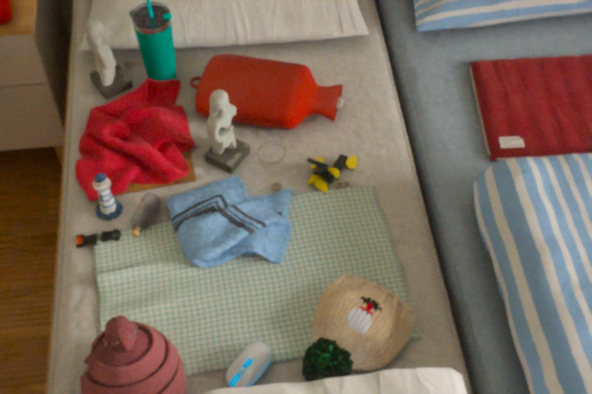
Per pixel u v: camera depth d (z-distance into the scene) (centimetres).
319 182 196.0
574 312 158.7
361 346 168.6
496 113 206.6
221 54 216.4
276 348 172.7
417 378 145.4
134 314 177.3
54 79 247.6
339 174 197.3
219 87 207.3
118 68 217.2
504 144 200.8
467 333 177.1
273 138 206.3
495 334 174.5
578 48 222.7
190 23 219.2
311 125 208.6
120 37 218.8
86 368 171.2
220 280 182.4
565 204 173.1
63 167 219.1
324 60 221.7
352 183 197.8
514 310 164.4
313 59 222.0
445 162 201.2
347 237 188.5
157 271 183.4
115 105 211.2
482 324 176.1
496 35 226.2
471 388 170.6
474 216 191.7
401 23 230.0
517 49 223.0
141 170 198.9
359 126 208.3
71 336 175.5
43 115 248.8
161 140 200.0
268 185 197.8
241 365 167.3
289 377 169.3
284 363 171.1
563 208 172.6
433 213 196.1
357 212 192.5
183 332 175.2
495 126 204.2
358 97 213.9
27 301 246.4
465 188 196.4
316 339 171.5
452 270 185.7
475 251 186.3
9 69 234.8
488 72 214.8
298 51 223.9
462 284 182.5
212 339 174.1
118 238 187.9
